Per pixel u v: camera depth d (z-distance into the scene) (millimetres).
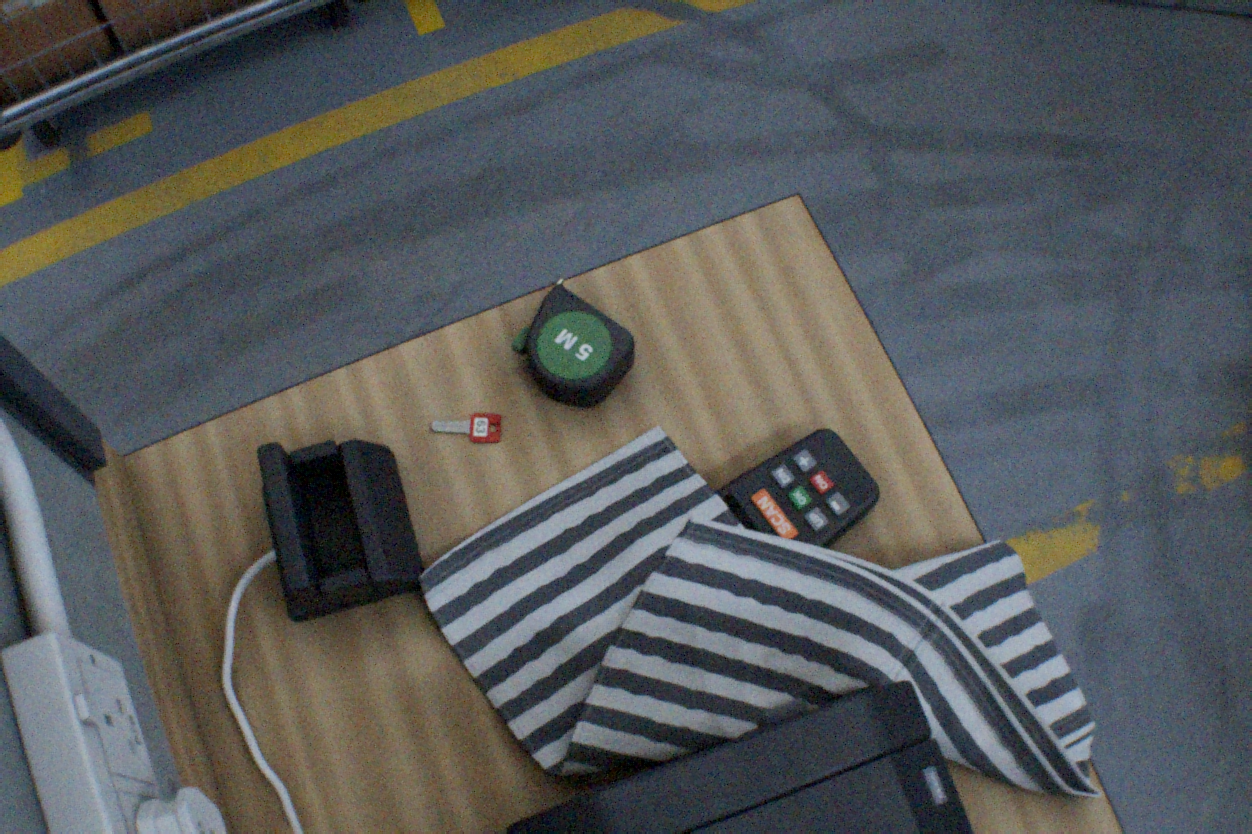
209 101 2091
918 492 871
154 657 774
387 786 801
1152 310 1919
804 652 806
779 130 2046
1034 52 2111
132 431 1862
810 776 632
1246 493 1801
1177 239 1968
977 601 814
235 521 869
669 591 815
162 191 2023
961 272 1945
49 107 1884
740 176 2013
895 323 1913
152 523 869
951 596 803
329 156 2040
